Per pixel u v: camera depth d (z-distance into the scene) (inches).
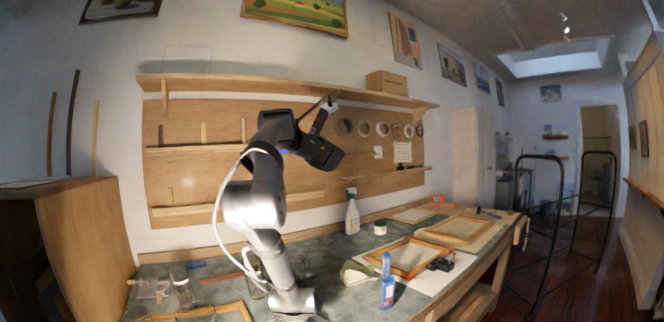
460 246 36.88
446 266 28.60
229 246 38.82
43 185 9.24
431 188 76.23
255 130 42.90
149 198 31.71
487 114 82.33
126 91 29.07
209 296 24.33
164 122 33.26
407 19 70.77
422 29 75.77
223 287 27.11
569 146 106.62
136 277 24.45
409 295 24.92
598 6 26.60
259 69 43.54
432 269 29.70
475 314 42.74
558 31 55.86
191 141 36.20
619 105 64.74
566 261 58.17
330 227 51.22
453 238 39.54
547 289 48.18
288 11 45.04
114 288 17.38
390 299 22.53
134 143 30.64
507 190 85.17
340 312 22.82
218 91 39.09
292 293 16.56
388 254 28.91
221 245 13.99
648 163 25.44
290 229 47.75
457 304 49.06
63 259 8.60
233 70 40.59
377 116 60.34
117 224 24.91
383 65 62.93
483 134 79.41
